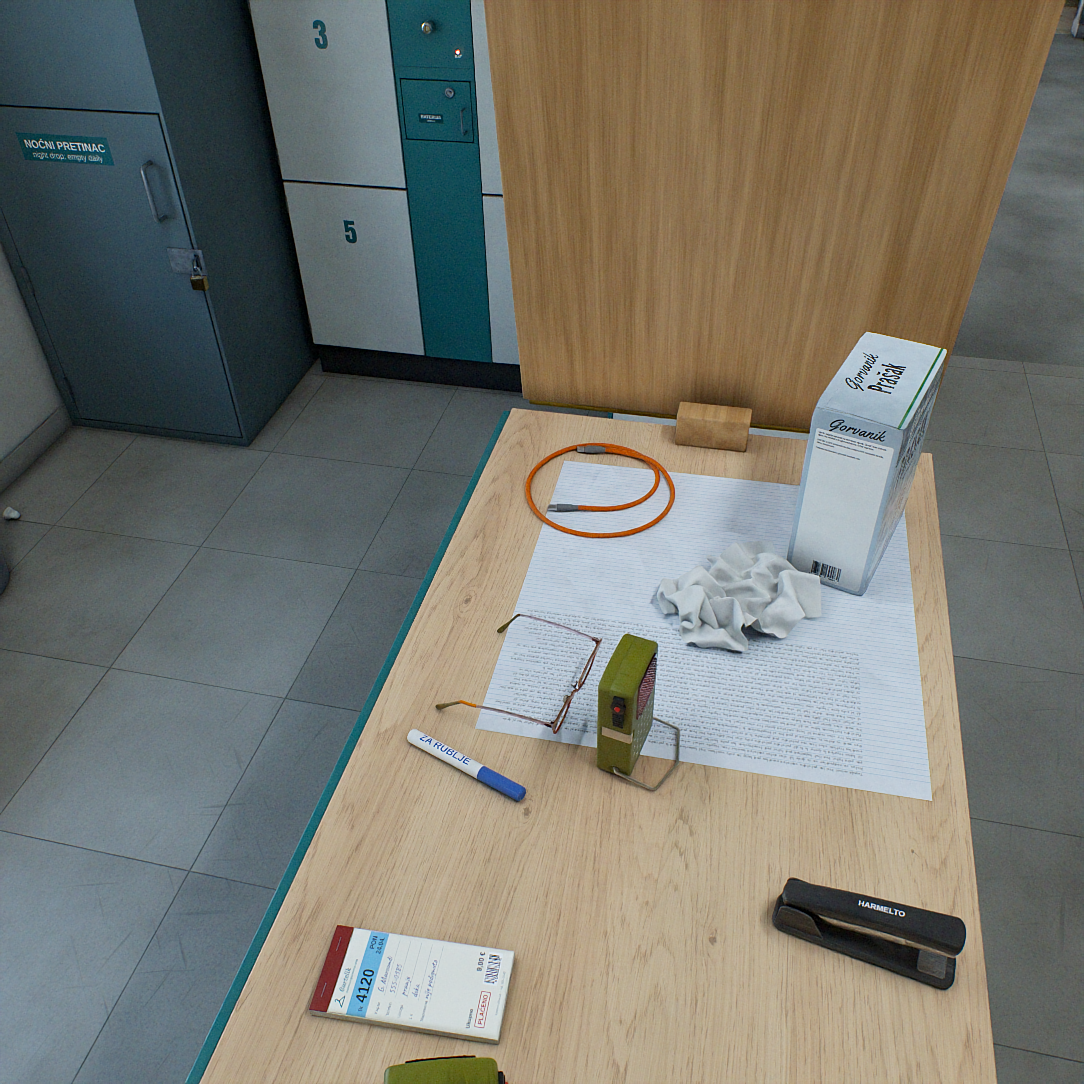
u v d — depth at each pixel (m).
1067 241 4.011
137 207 2.606
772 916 0.867
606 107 1.138
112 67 2.378
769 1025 0.802
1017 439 2.985
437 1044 0.797
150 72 2.364
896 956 0.834
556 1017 0.811
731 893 0.890
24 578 2.626
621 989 0.827
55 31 2.354
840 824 0.941
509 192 1.251
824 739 1.016
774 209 1.188
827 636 1.125
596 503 1.319
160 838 2.015
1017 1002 1.722
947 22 0.993
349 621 2.473
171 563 2.656
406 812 0.963
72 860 1.982
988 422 3.057
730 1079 0.771
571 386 1.476
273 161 2.978
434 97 2.677
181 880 1.942
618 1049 0.791
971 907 0.874
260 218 2.947
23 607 2.542
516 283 1.355
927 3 0.984
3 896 1.926
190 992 1.773
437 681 1.090
